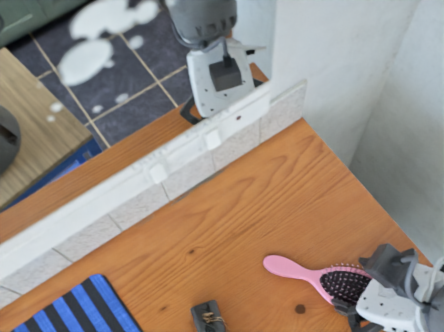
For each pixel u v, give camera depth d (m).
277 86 0.696
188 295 0.726
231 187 0.783
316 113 0.865
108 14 0.236
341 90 0.848
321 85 0.782
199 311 0.626
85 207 0.372
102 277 0.737
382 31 0.755
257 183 0.784
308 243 0.747
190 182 0.763
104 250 0.754
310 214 0.763
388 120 1.011
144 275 0.739
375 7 0.680
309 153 0.799
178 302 0.723
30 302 0.730
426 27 0.769
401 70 0.882
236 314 0.714
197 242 0.753
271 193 0.777
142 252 0.751
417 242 1.214
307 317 0.709
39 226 0.355
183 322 0.713
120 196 0.391
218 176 0.790
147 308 0.722
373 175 1.207
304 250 0.743
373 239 0.746
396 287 0.535
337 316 0.708
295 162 0.794
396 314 0.563
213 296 0.724
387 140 1.059
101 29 0.240
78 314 0.720
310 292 0.721
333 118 0.937
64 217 0.368
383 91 0.967
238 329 0.707
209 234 0.757
